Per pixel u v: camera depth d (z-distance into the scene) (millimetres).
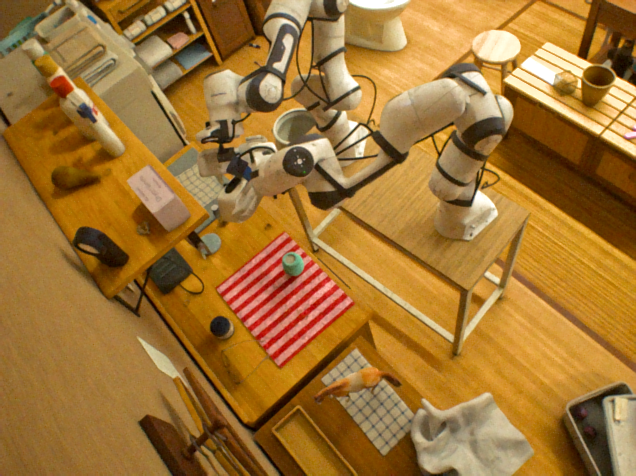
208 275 1715
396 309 2435
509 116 1207
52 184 1320
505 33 2634
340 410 1367
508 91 2501
